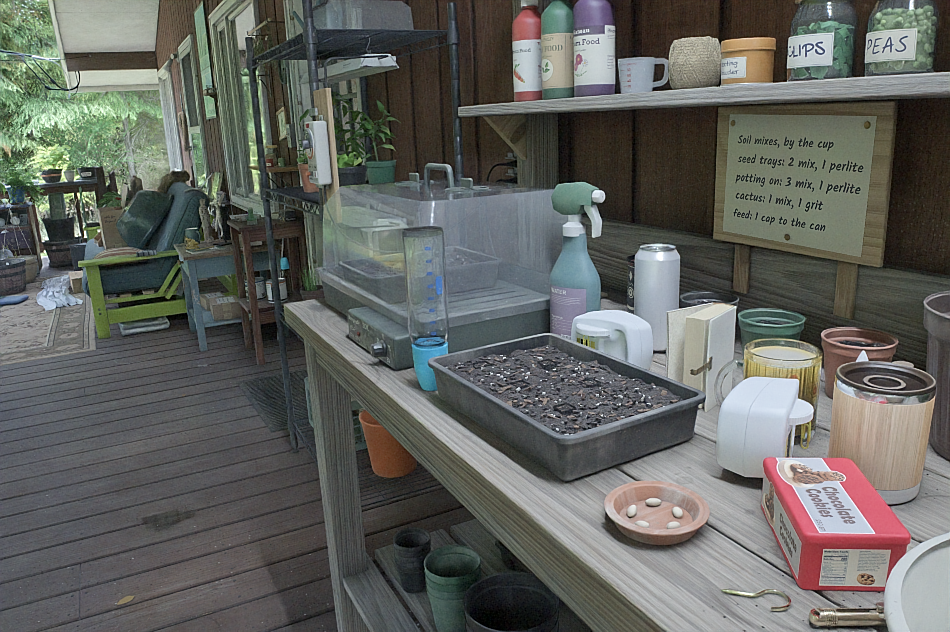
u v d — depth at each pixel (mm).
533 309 1120
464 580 1337
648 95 1025
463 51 1974
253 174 5079
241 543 2166
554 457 702
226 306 4149
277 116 3968
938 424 711
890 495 628
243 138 5183
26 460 2778
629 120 1415
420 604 1487
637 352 931
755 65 926
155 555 2114
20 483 2587
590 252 1525
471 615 1219
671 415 747
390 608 1478
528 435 737
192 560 2084
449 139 2138
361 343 1161
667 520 621
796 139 1011
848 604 508
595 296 1047
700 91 937
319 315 1375
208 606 1876
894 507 630
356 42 2032
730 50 935
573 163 1623
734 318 880
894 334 942
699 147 1262
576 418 751
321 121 1696
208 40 5764
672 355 883
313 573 2006
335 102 2367
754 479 693
